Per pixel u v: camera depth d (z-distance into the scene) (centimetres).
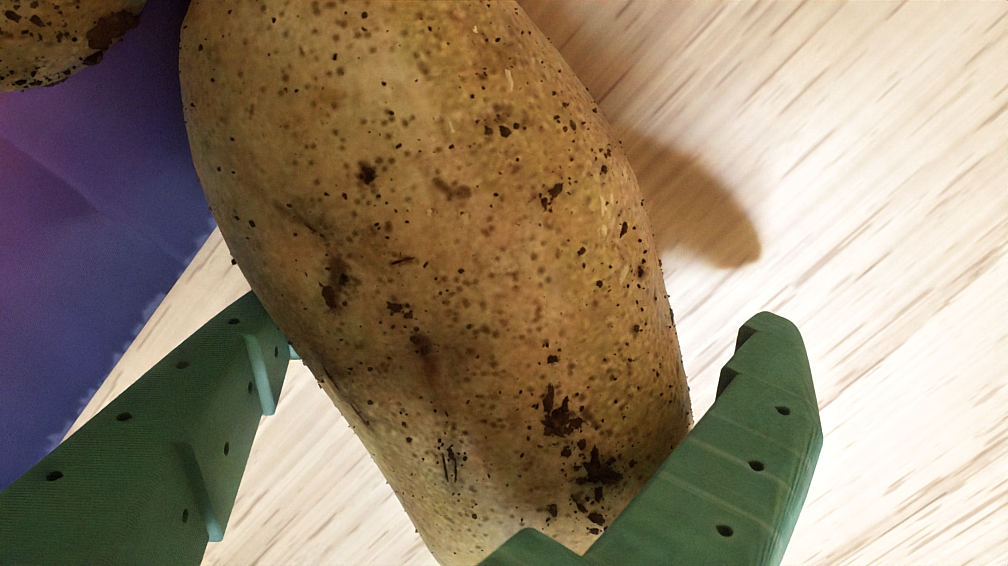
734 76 11.4
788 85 11.4
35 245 13.3
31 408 14.9
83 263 13.4
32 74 8.6
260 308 11.2
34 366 14.5
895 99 11.4
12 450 15.4
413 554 16.0
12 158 12.7
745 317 13.1
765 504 8.2
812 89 11.4
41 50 8.3
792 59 11.2
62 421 15.0
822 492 14.6
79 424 15.1
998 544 14.8
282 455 15.1
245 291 13.5
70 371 14.5
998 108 11.3
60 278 13.6
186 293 13.6
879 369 13.3
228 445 10.1
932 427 13.8
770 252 12.5
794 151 11.8
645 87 11.5
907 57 11.1
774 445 8.9
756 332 10.8
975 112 11.3
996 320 12.8
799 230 12.3
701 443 8.9
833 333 13.1
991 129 11.4
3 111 12.3
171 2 11.4
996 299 12.6
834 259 12.5
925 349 13.1
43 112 12.2
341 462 15.1
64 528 7.9
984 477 14.2
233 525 16.0
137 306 13.7
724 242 12.5
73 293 13.7
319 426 14.7
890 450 14.1
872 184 11.9
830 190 12.0
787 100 11.5
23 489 8.4
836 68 11.2
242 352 10.6
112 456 8.8
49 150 12.5
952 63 11.1
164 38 11.6
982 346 13.0
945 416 13.7
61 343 14.2
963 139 11.5
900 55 11.1
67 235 13.2
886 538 15.0
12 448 15.4
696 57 11.3
